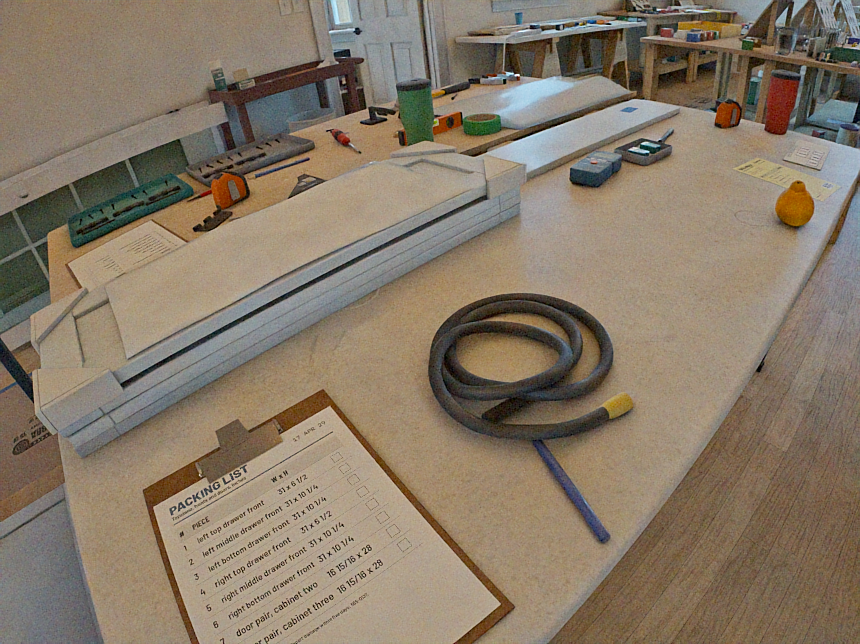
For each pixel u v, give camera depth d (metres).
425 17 3.274
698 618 0.902
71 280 0.835
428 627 0.323
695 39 2.088
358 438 0.477
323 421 0.499
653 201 0.843
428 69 3.686
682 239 0.724
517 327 0.573
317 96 2.940
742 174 0.921
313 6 2.613
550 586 0.341
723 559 0.998
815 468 1.133
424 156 0.908
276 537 0.394
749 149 1.046
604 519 0.379
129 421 0.514
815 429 1.234
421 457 0.454
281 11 2.517
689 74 4.994
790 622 0.843
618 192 0.886
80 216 1.126
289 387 0.552
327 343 0.611
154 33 2.127
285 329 0.618
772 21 2.028
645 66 4.316
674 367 0.507
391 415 0.502
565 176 0.972
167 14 2.122
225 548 0.388
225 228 0.736
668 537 1.071
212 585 0.359
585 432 0.455
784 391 1.369
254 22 2.453
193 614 0.339
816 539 0.978
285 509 0.417
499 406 0.475
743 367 0.492
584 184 0.930
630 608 0.952
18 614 0.805
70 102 2.001
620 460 0.423
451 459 0.449
